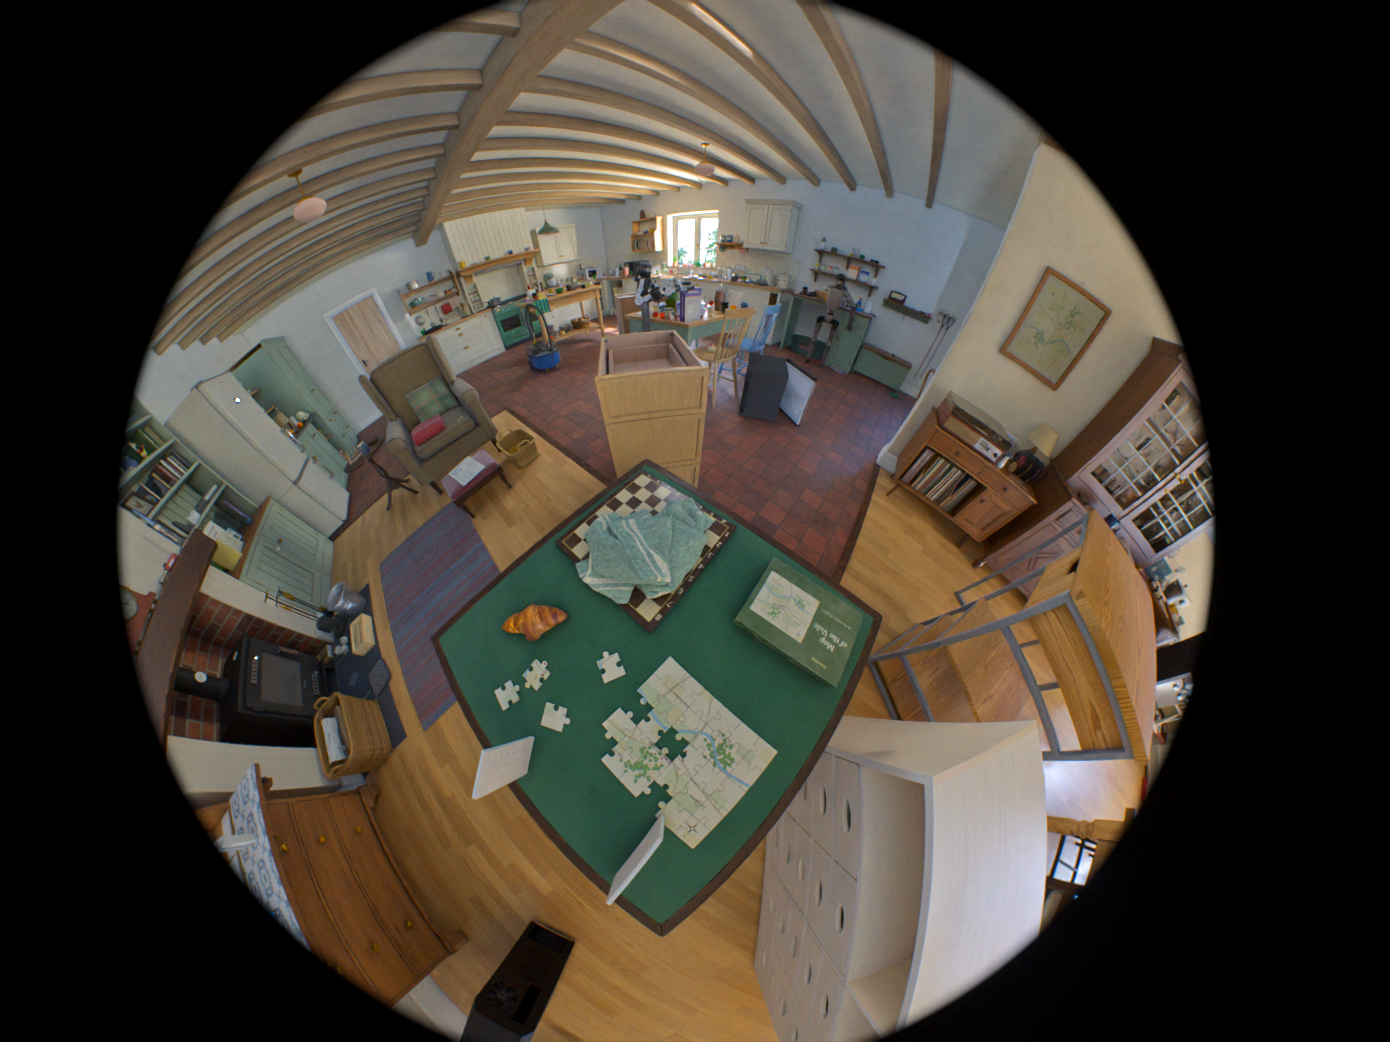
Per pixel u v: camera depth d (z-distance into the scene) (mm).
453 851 502
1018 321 508
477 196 1418
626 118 750
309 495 1218
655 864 243
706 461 1815
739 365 2728
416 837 491
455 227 2014
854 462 1825
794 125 668
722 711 393
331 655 916
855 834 282
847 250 2068
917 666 748
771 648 442
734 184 2133
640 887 216
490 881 453
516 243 2864
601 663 447
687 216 3013
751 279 3075
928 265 1522
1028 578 476
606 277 4539
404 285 2227
